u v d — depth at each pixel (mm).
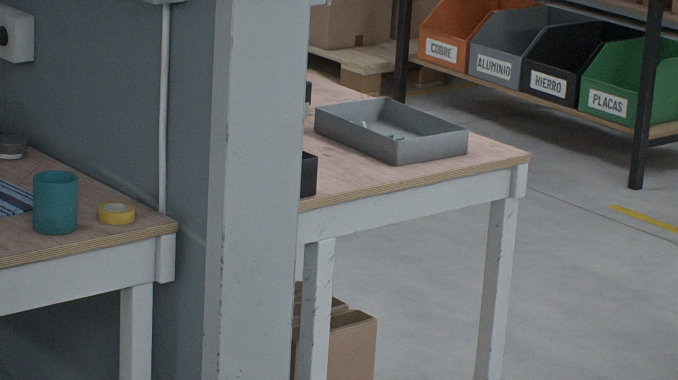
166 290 2804
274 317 2769
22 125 3103
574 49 6416
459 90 7057
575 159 6181
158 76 2724
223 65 2575
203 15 2601
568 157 6201
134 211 2701
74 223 2633
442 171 3064
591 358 4412
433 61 6632
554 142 6383
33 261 2548
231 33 2548
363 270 4946
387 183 2977
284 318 2784
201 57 2622
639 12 8478
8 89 3124
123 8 2774
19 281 2559
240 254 2682
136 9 2744
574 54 6424
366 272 4931
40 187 2597
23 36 3003
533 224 5440
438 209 3104
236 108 2594
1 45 3026
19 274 2555
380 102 3349
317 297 2953
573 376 4293
